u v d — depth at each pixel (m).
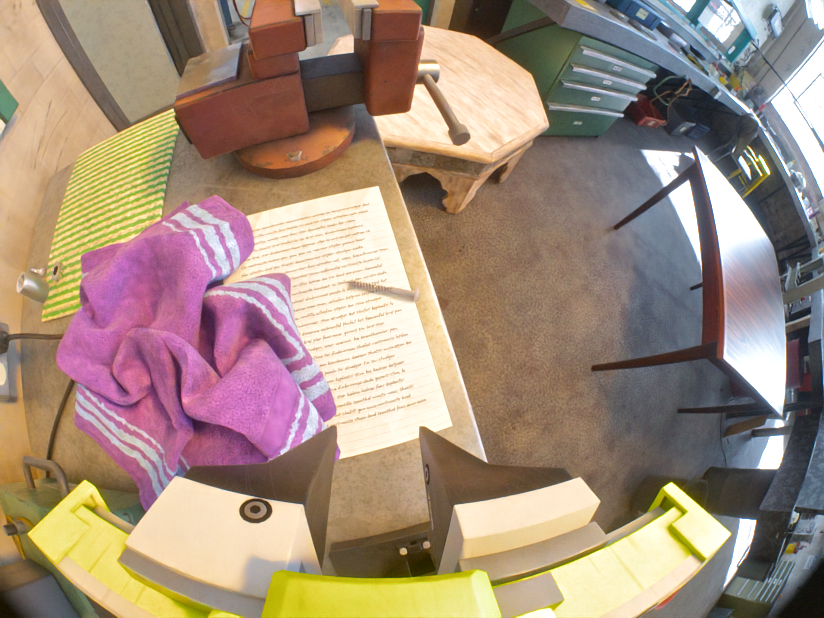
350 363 0.232
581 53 0.969
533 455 1.000
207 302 0.196
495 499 0.056
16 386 0.140
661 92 2.300
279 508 0.050
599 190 1.547
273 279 0.222
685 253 1.503
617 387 1.129
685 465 0.966
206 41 1.090
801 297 0.589
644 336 1.239
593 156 1.659
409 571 0.145
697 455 0.986
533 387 1.105
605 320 1.246
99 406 0.154
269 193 0.279
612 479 0.957
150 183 0.266
